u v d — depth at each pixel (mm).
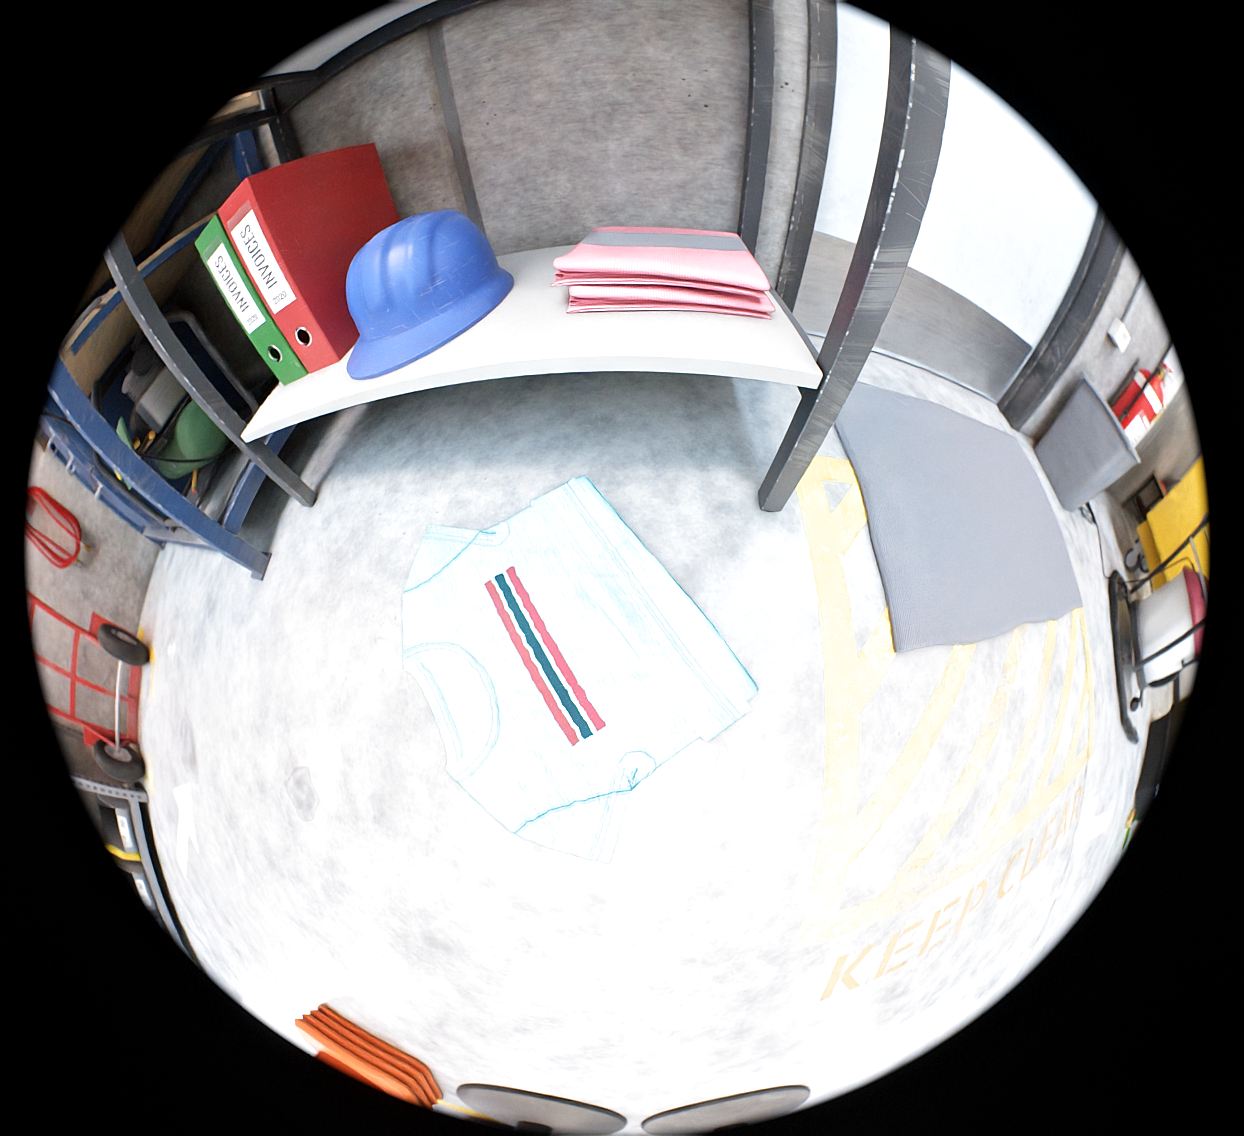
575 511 425
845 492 429
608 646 352
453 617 374
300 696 325
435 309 267
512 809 275
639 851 253
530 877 239
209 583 422
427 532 431
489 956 175
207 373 385
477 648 356
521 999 136
